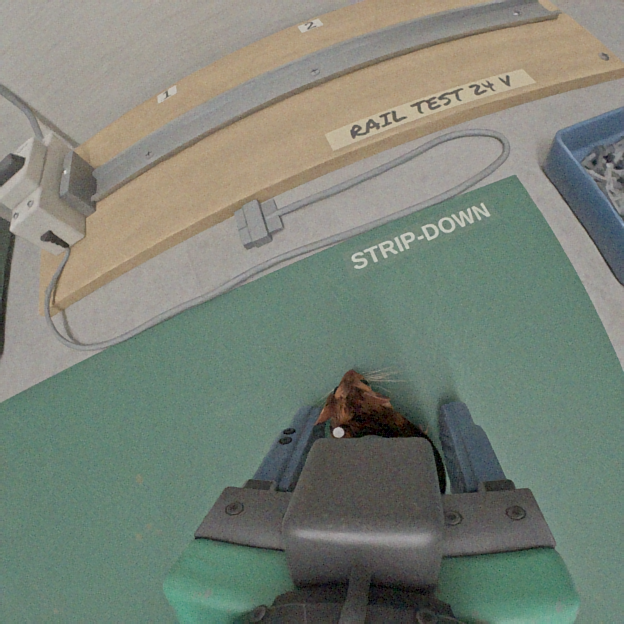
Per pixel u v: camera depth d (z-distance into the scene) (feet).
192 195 0.732
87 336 0.755
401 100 0.670
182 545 0.552
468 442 0.344
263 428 0.581
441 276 0.577
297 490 0.189
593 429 0.442
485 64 0.649
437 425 0.514
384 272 0.605
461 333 0.543
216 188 0.719
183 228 0.712
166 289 0.726
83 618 0.545
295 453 0.372
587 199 0.492
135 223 0.758
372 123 0.667
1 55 0.627
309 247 0.650
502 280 0.548
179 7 0.748
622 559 0.363
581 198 0.506
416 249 0.600
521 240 0.557
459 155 0.643
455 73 0.660
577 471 0.432
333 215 0.673
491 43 0.665
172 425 0.624
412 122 0.646
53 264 0.811
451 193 0.611
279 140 0.715
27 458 0.701
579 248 0.533
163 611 0.519
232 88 0.779
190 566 0.188
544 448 0.458
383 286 0.598
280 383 0.596
